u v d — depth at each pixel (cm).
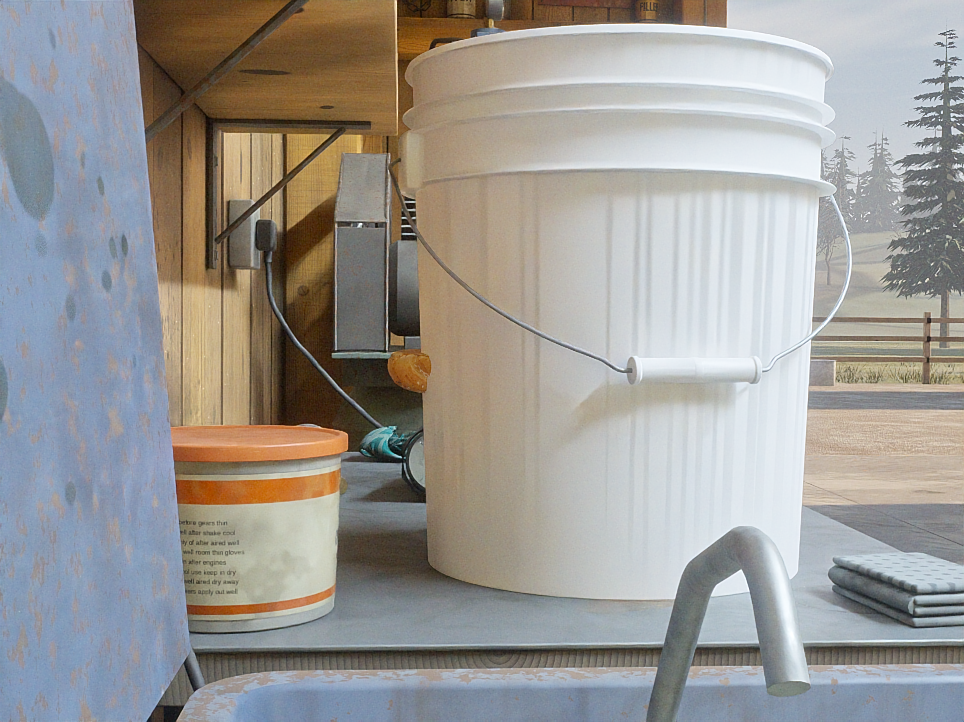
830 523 108.9
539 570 79.6
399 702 60.1
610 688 60.8
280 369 225.7
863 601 77.2
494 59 79.1
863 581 77.0
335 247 170.9
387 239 171.3
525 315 78.9
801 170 82.0
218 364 149.4
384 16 91.3
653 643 68.2
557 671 62.4
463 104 81.1
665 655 49.8
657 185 76.6
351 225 224.8
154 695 53.0
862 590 76.8
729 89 77.2
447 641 68.0
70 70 47.4
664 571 78.4
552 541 79.1
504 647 67.7
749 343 79.4
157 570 55.7
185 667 65.1
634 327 77.2
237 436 75.3
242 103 128.8
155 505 56.4
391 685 60.3
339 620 72.6
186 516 68.8
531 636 69.2
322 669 67.4
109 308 50.6
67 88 46.7
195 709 55.9
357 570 87.0
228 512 68.7
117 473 49.6
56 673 39.3
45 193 42.4
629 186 76.6
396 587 81.6
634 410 77.5
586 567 78.5
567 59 76.8
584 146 76.8
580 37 76.5
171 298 118.2
